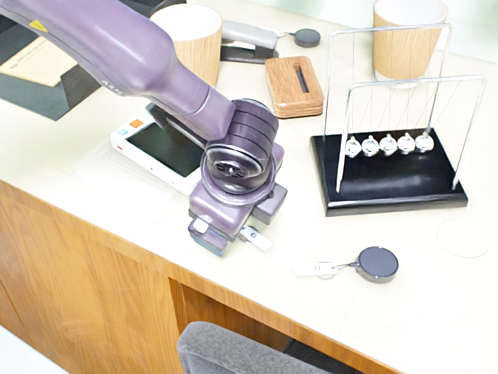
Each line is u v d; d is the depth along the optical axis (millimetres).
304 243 676
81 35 368
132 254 696
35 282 1002
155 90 407
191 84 422
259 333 1164
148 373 988
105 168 775
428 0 863
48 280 964
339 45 979
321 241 677
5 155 800
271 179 535
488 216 698
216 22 847
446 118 833
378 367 571
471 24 915
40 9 352
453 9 915
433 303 613
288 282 637
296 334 614
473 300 614
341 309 611
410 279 636
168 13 857
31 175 770
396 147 716
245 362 422
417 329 592
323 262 654
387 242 673
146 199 732
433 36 821
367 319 601
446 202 700
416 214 703
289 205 719
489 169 756
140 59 383
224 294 641
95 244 789
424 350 575
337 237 681
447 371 558
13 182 761
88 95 890
